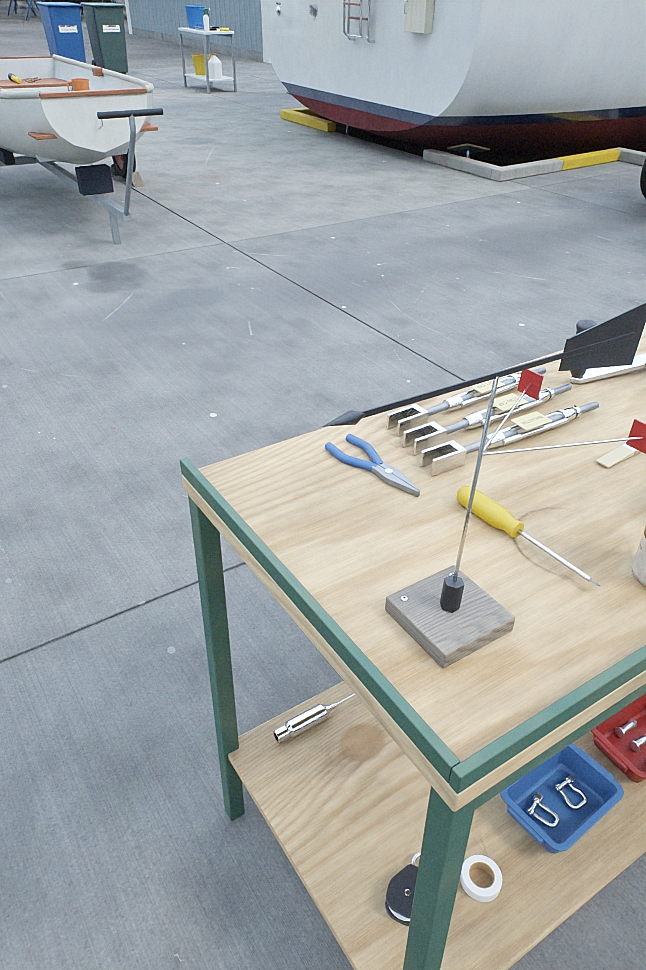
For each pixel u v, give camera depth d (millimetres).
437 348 3370
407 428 1106
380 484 1002
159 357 3251
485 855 1209
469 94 5815
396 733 687
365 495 980
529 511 956
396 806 1276
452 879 735
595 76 6046
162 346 3347
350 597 819
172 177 6056
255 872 1399
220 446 2646
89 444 2645
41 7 10798
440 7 5674
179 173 6177
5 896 1363
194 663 1812
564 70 5898
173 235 4748
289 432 2734
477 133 6371
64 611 1955
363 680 714
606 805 1232
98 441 2663
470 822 685
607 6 5709
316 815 1260
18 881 1385
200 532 1046
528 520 940
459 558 740
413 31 5863
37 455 2580
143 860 1416
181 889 1373
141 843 1442
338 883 1169
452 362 3249
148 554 2149
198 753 1605
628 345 739
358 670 716
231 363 3212
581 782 1315
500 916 1134
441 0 5647
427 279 4133
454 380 3104
